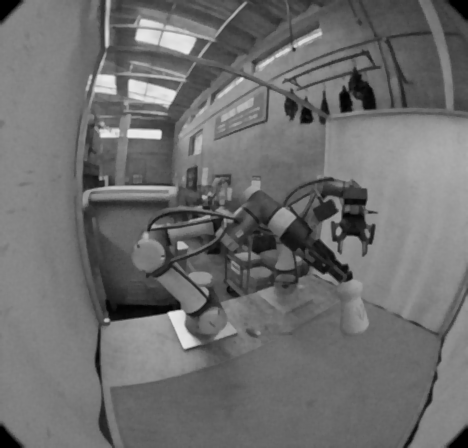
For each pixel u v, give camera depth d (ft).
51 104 0.635
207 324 1.454
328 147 3.112
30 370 0.276
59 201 1.068
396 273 2.208
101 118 22.987
